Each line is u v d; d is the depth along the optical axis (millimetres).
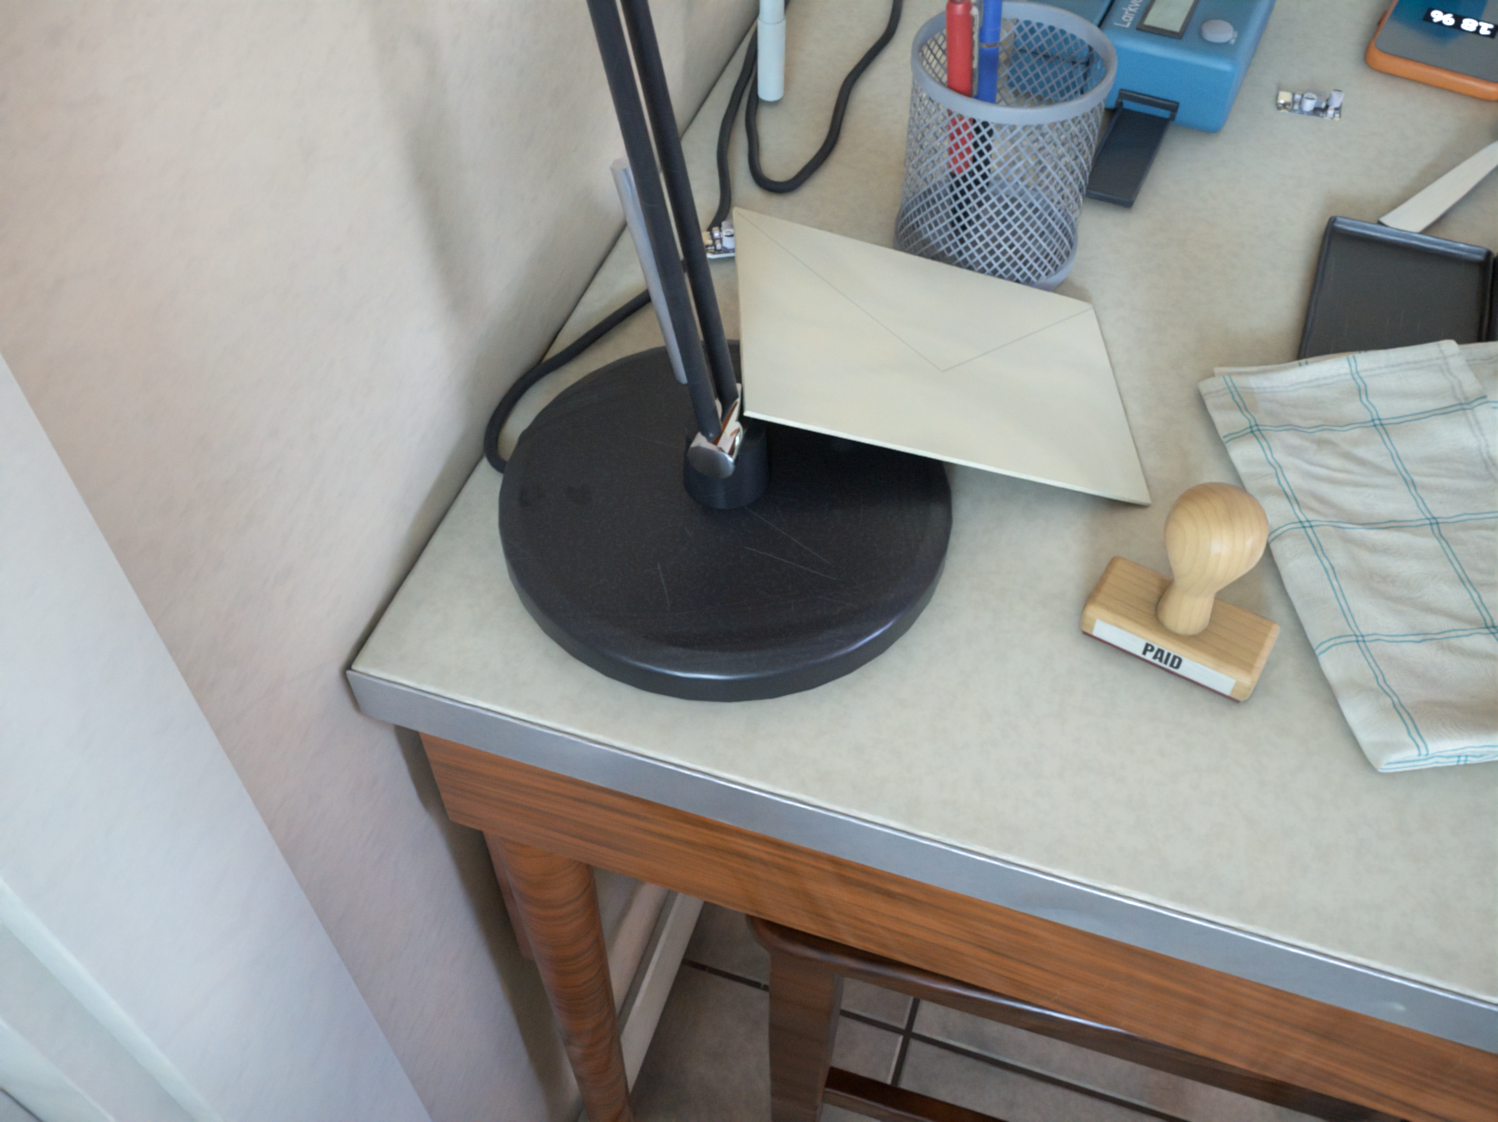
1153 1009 511
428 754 548
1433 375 558
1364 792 456
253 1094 473
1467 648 481
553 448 526
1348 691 469
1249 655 469
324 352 429
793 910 547
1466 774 460
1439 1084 483
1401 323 596
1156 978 492
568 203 584
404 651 493
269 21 364
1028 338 573
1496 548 510
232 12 349
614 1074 838
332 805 512
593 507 507
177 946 403
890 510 508
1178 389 575
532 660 490
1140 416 565
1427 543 511
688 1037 1153
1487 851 442
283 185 387
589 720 475
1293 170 670
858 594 484
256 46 361
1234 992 482
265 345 398
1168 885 435
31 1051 377
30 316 309
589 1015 752
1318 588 493
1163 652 476
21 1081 421
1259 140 686
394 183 444
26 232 302
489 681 485
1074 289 615
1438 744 452
